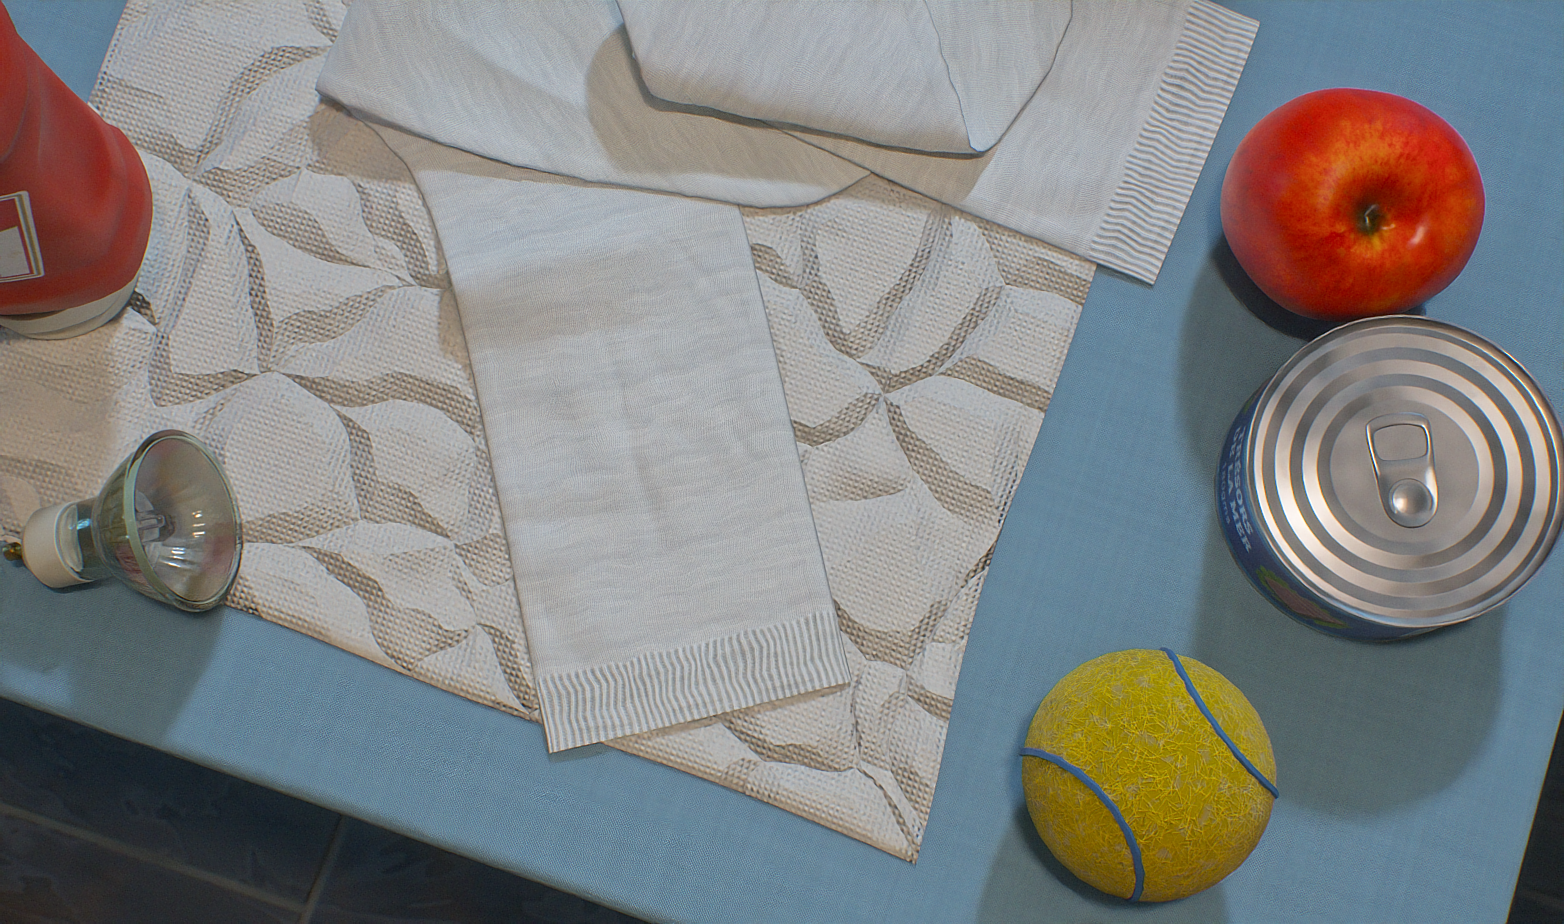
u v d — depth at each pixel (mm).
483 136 579
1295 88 590
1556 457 532
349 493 566
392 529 564
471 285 564
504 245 571
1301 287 534
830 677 555
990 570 563
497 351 570
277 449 569
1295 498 529
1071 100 586
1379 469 530
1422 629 533
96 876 1427
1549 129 588
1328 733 555
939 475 568
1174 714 493
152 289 577
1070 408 572
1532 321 577
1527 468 531
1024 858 548
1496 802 552
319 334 575
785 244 581
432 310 577
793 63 570
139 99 588
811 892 547
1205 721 494
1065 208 580
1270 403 534
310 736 554
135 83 589
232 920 1422
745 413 569
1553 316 578
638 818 550
